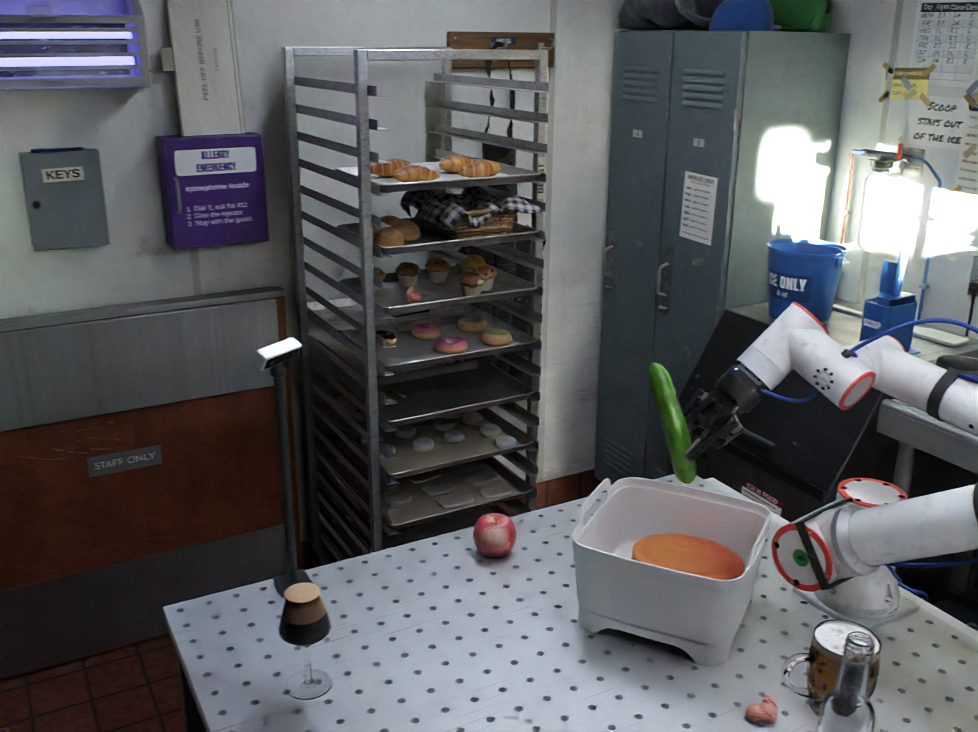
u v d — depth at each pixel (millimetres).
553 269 3364
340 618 1657
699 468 2799
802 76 2828
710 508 1757
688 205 2989
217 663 1534
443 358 2457
